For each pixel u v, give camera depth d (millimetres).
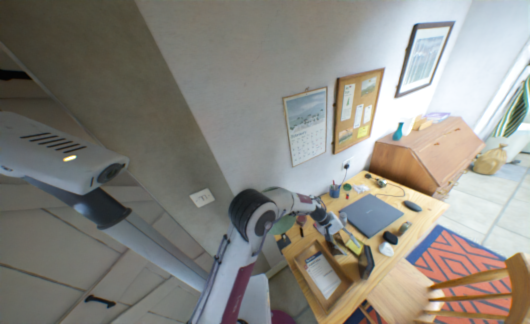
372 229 743
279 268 1249
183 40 389
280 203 321
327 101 720
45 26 285
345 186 1108
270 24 471
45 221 438
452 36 1060
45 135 183
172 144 477
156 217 780
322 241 763
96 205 231
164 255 328
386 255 641
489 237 1166
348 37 635
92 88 347
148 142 443
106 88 357
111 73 351
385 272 593
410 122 1038
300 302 1054
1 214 375
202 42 409
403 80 971
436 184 889
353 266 634
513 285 424
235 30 434
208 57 430
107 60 340
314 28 546
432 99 1351
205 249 750
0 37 269
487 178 1680
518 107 1357
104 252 558
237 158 619
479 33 1013
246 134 593
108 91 361
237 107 531
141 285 665
